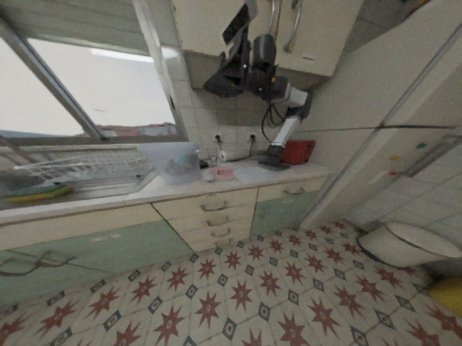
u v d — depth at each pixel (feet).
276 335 1.544
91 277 1.831
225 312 1.751
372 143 1.487
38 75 1.542
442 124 1.491
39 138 1.938
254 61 0.859
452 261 2.036
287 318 1.686
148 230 1.451
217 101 2.150
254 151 3.078
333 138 1.920
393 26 2.122
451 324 1.615
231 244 2.847
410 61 1.119
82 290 2.024
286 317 1.696
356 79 1.509
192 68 1.347
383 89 1.312
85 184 1.352
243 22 0.638
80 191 1.168
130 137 2.381
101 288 2.047
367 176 1.922
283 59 1.314
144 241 1.587
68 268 1.500
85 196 1.046
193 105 2.086
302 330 1.581
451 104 1.256
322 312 1.739
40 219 0.946
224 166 2.040
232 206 1.635
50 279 1.548
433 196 2.084
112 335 1.560
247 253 2.625
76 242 1.233
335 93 1.764
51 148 1.870
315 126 2.178
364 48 1.387
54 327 1.632
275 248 2.733
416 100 1.130
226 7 0.976
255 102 2.347
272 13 0.989
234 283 2.094
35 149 1.824
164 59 1.745
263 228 2.593
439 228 2.092
